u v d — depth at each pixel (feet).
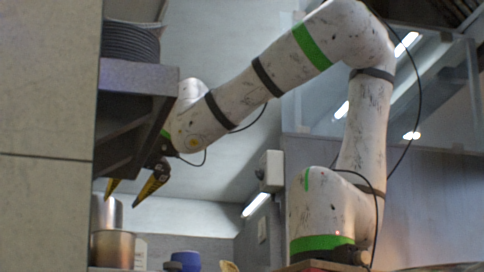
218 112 6.903
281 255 10.540
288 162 10.791
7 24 3.136
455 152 11.461
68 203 2.972
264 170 10.729
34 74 3.099
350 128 7.014
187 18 14.537
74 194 2.988
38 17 3.178
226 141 19.426
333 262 6.008
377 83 7.046
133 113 3.853
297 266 5.498
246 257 11.481
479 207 11.287
